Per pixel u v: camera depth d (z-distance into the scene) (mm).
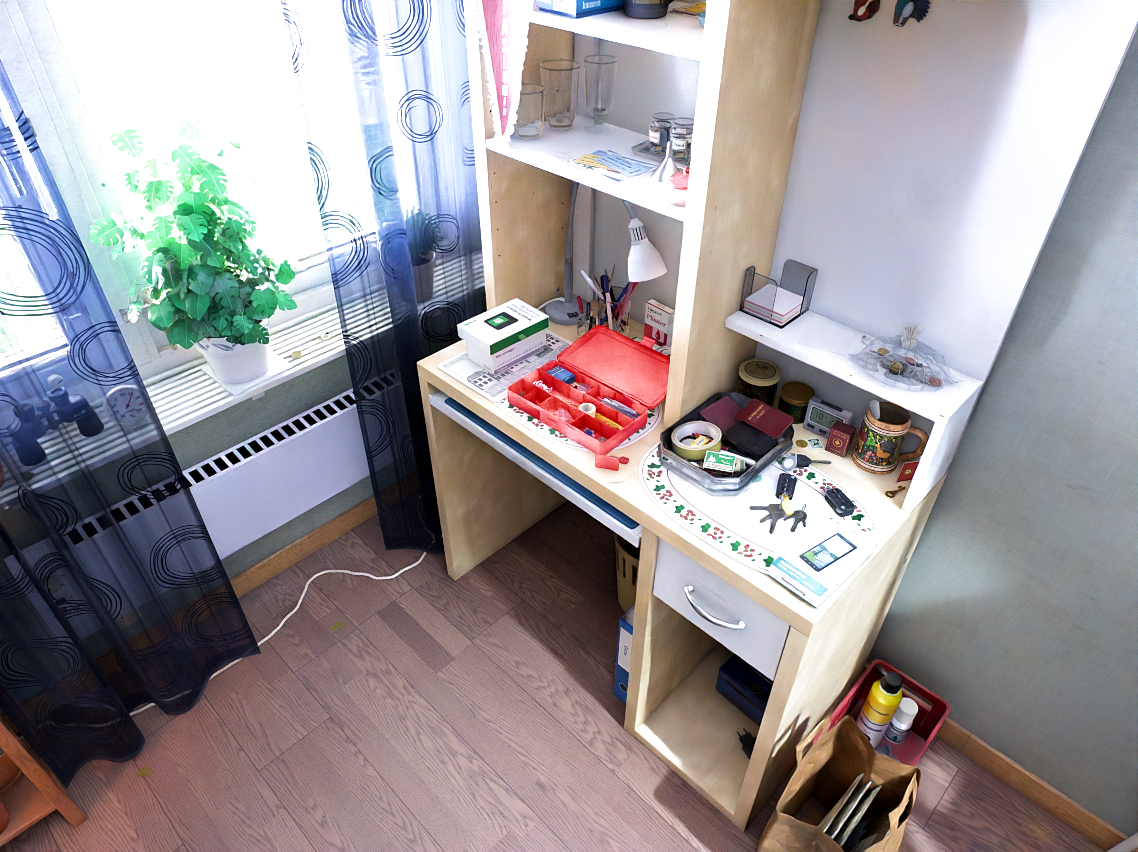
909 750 1831
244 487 1908
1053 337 1268
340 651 2042
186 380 1733
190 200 1426
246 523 1963
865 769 1504
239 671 1993
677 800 1741
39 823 1693
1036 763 1699
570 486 1551
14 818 1600
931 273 1311
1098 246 1163
